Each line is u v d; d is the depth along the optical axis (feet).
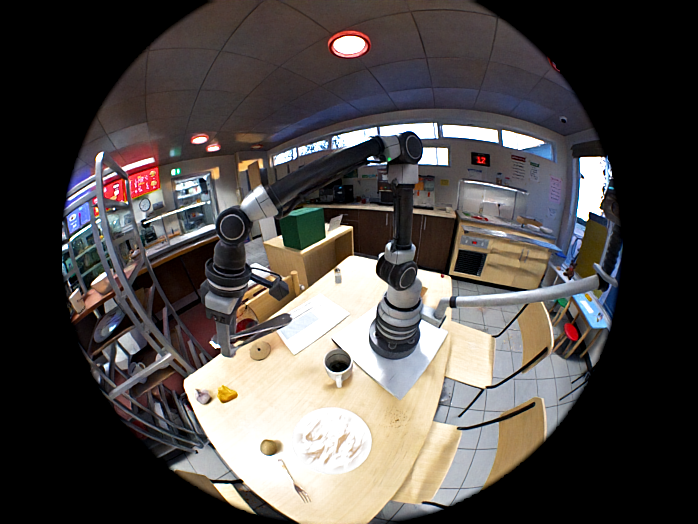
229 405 0.789
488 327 3.425
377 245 7.948
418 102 4.936
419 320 1.224
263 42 1.348
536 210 3.918
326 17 0.913
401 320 1.199
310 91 4.342
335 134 8.948
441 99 4.169
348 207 7.951
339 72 3.249
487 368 1.445
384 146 0.698
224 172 10.596
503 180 4.700
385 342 1.386
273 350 1.513
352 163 0.685
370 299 2.310
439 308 1.097
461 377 1.514
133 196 4.254
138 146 2.262
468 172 5.212
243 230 0.538
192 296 4.905
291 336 1.702
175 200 7.536
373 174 8.154
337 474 0.346
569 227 2.305
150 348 1.072
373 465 0.407
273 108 5.181
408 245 0.999
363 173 8.810
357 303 2.251
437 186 6.854
